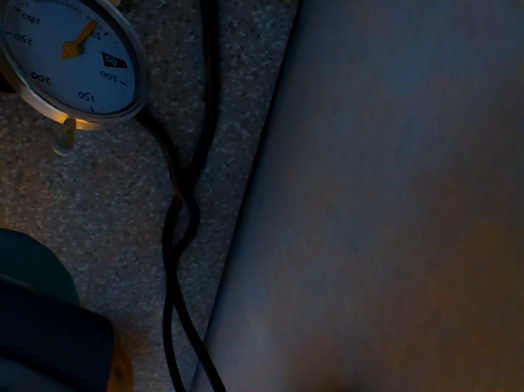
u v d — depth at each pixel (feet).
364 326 1.098
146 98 0.932
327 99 1.149
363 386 1.114
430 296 0.923
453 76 0.836
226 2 1.100
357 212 1.091
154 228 1.450
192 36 1.128
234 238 1.633
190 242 1.462
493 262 0.796
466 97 0.817
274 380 1.478
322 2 1.131
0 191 1.234
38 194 1.272
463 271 0.852
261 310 1.513
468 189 0.830
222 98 1.249
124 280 1.547
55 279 0.351
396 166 0.976
